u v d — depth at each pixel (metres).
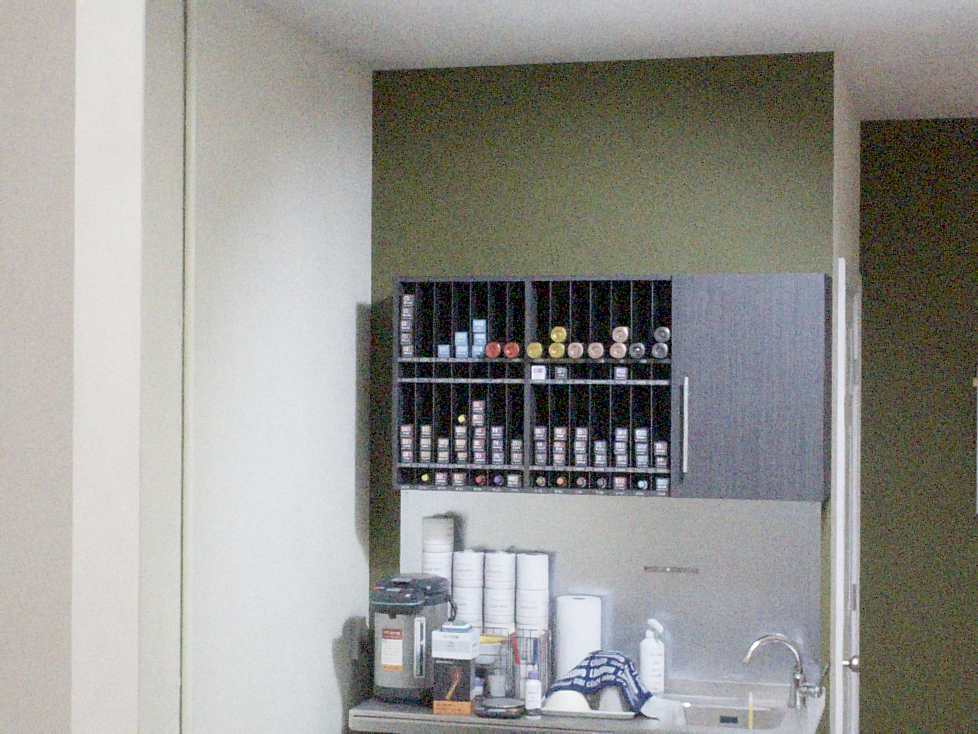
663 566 4.924
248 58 4.261
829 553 4.802
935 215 6.080
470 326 4.792
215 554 4.089
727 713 4.781
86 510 1.445
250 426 4.288
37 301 1.432
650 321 4.824
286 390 4.519
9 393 1.439
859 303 5.928
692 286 4.600
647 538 4.936
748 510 4.859
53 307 1.428
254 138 4.301
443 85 5.109
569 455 4.715
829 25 4.441
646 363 4.827
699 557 4.896
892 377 6.118
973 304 6.044
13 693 1.437
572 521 4.996
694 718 4.805
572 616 4.853
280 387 4.478
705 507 4.892
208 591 4.052
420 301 4.870
